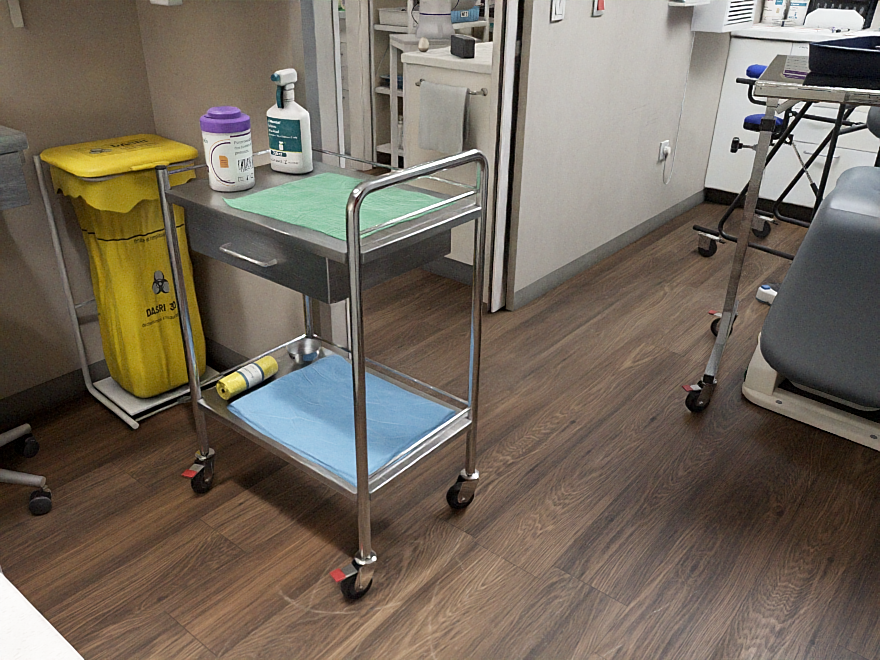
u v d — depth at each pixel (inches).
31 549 69.67
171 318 86.71
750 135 157.57
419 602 64.77
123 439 85.18
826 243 90.68
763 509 76.45
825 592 66.73
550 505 76.35
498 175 106.19
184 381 90.95
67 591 65.26
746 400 94.98
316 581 66.69
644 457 83.88
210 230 61.84
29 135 80.35
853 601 65.88
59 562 68.27
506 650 60.53
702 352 106.15
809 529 73.95
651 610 64.48
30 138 80.51
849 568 69.39
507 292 116.48
